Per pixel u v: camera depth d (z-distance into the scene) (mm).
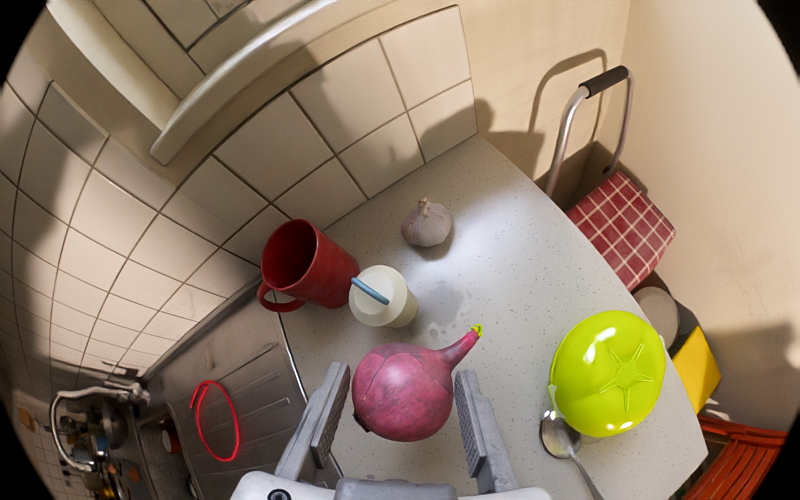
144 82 137
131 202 171
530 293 252
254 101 193
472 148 353
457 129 338
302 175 281
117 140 126
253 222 293
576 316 226
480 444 89
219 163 212
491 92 317
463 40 228
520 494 53
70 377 208
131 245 200
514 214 294
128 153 140
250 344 339
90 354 235
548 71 321
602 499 120
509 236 285
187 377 355
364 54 202
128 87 112
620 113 458
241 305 376
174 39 143
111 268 195
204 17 144
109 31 71
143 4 83
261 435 273
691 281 435
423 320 277
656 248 399
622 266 420
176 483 328
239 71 151
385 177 350
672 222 453
